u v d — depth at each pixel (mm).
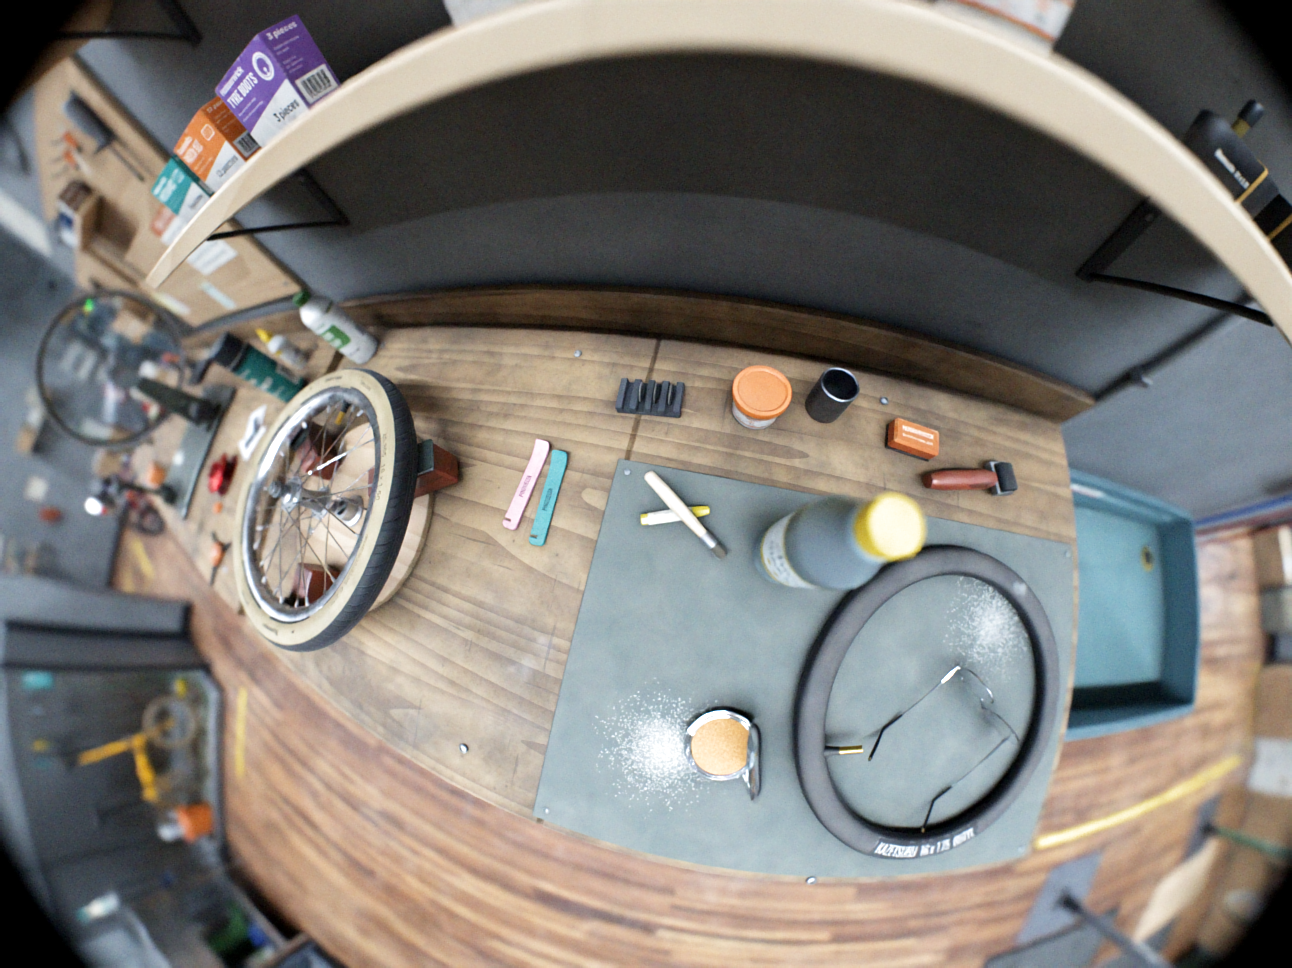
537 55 60
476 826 908
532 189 276
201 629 1283
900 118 146
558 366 441
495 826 908
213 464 466
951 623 285
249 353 377
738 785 264
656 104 186
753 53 137
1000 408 354
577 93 183
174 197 121
